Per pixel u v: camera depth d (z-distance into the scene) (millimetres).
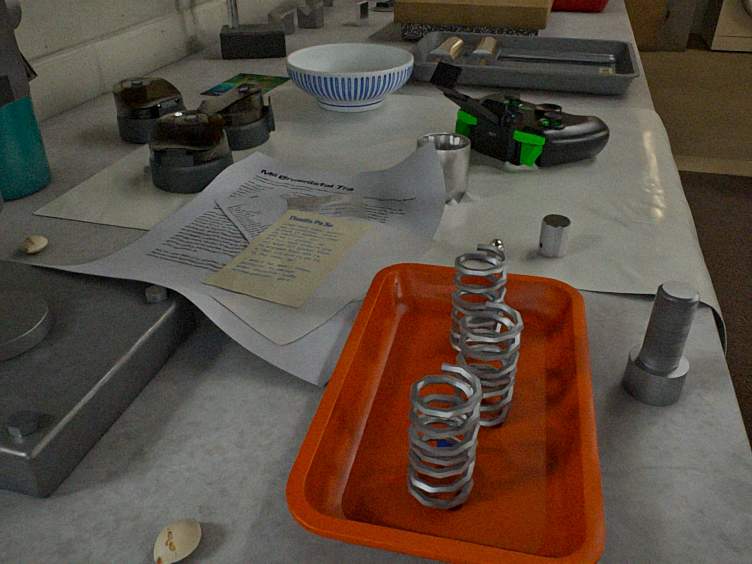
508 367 307
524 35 1047
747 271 2166
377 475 301
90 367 326
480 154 651
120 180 601
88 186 589
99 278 399
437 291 418
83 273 404
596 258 472
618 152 646
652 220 512
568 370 344
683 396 349
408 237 500
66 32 775
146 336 350
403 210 537
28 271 406
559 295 397
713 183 2784
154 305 373
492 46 891
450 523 278
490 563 238
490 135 631
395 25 1221
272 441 323
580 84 821
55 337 348
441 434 257
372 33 1160
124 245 496
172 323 373
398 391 350
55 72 768
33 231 517
